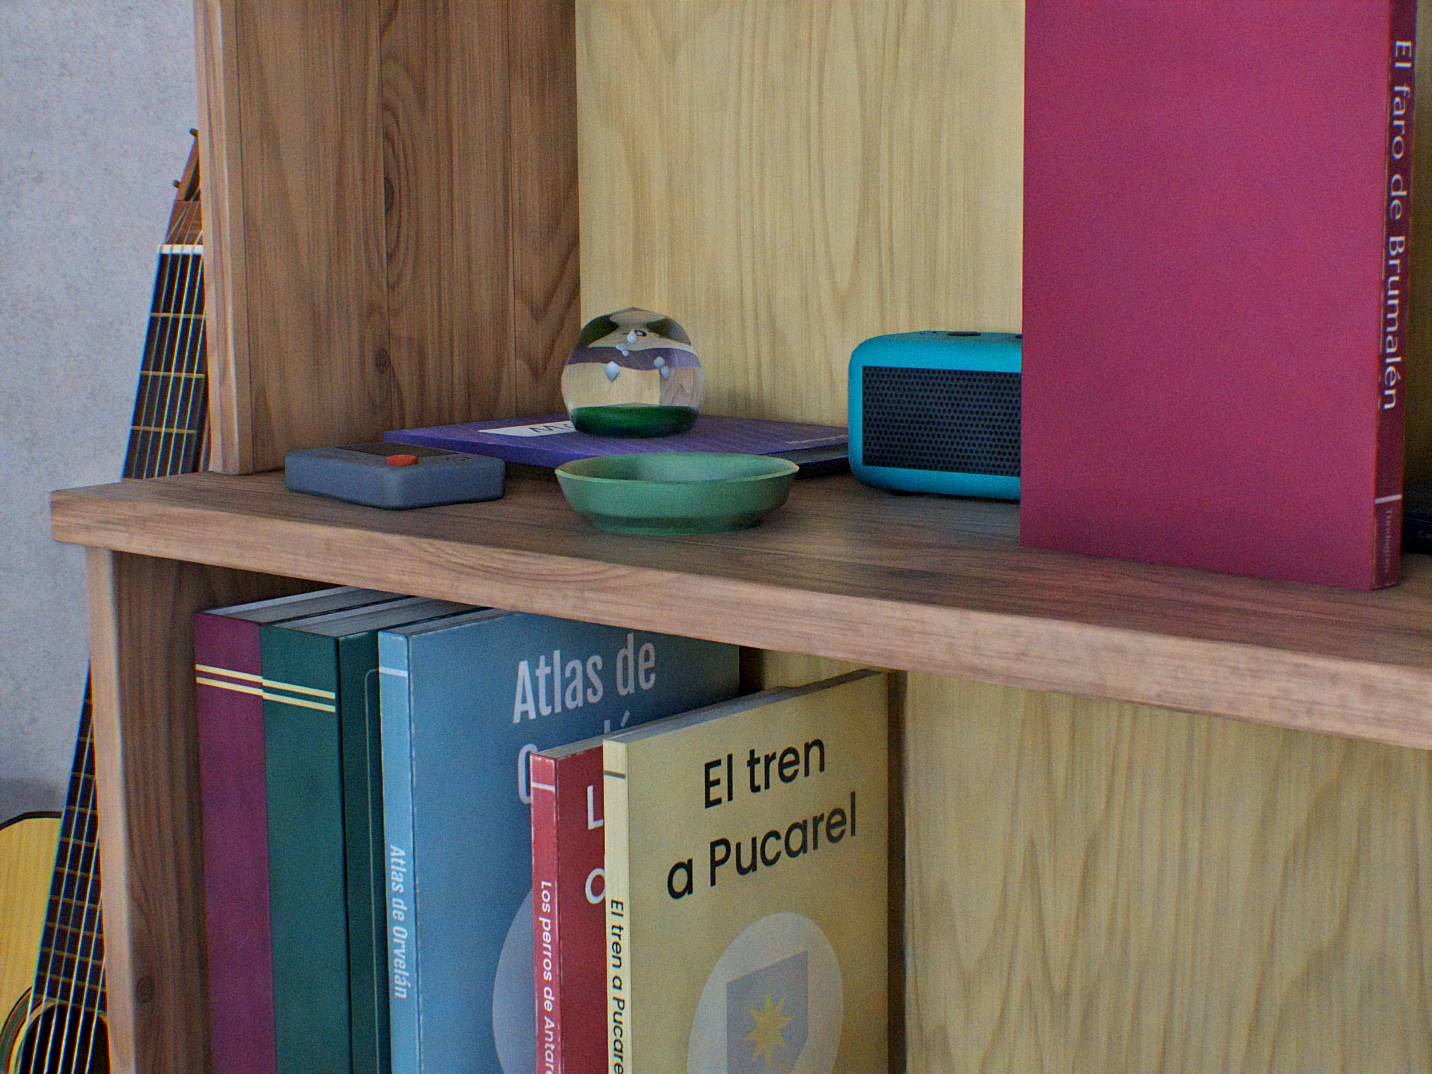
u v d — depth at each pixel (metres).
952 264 1.168
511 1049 1.144
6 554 1.750
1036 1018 1.190
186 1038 1.162
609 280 1.313
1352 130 0.798
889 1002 1.248
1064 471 0.899
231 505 1.054
